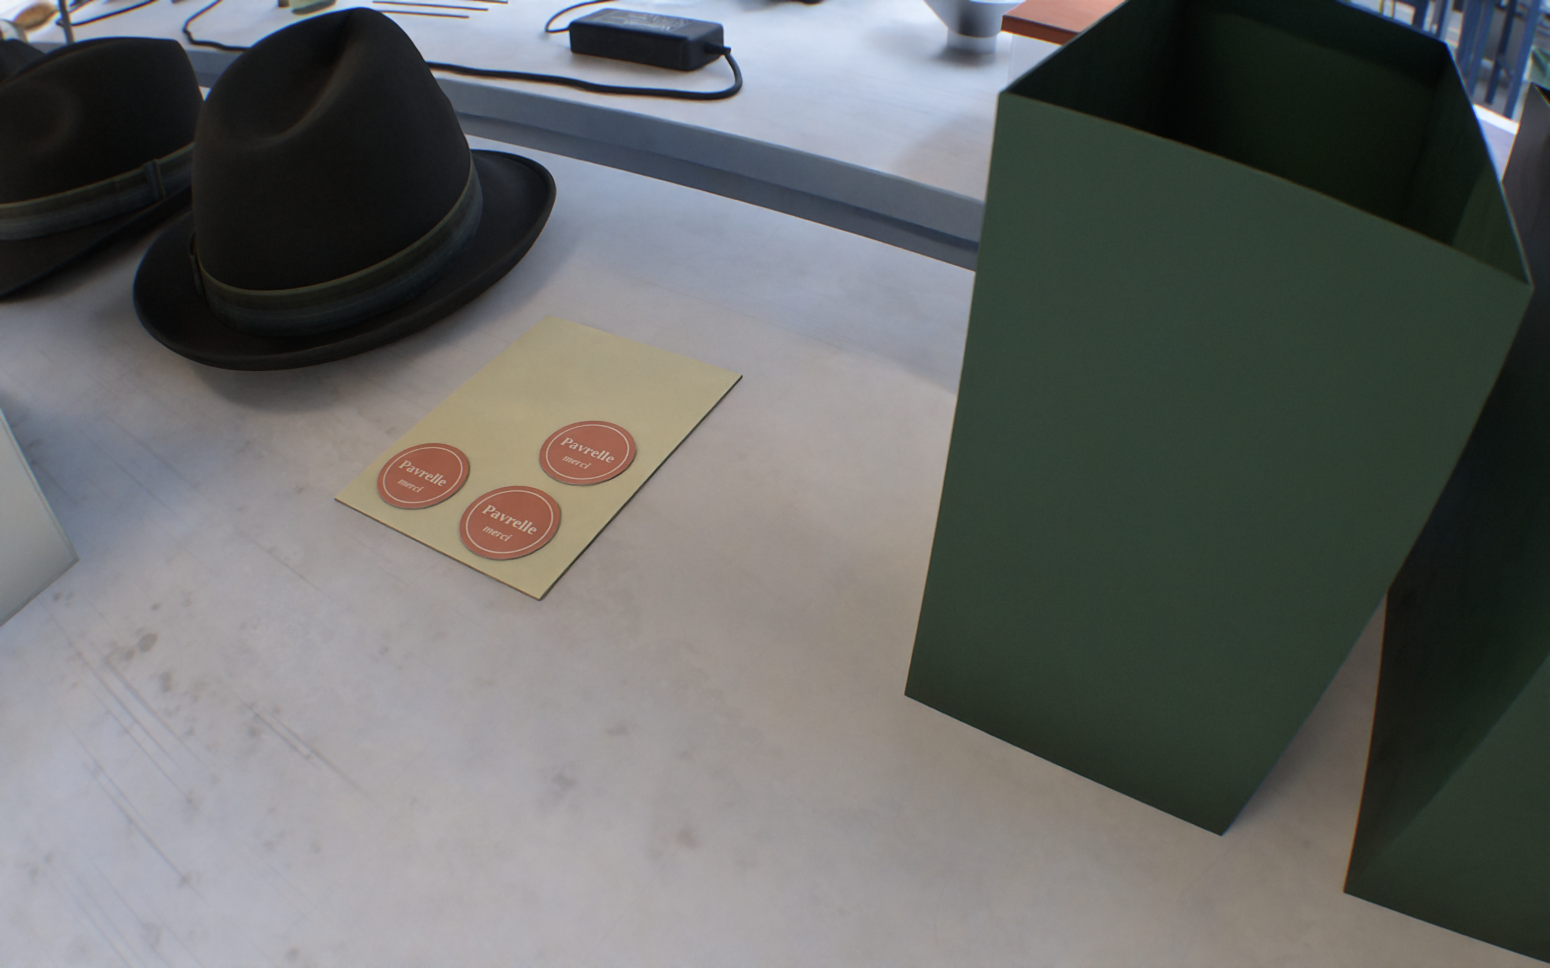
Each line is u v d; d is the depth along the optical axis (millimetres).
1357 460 186
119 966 234
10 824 265
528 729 311
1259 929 252
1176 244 184
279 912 257
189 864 265
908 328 479
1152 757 274
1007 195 200
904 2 936
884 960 254
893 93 723
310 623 341
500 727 312
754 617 347
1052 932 258
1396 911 248
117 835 269
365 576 359
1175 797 278
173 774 289
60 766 285
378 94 433
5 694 306
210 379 455
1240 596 224
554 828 285
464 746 306
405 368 457
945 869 275
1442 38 4257
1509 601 212
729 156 667
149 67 556
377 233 455
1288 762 295
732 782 298
